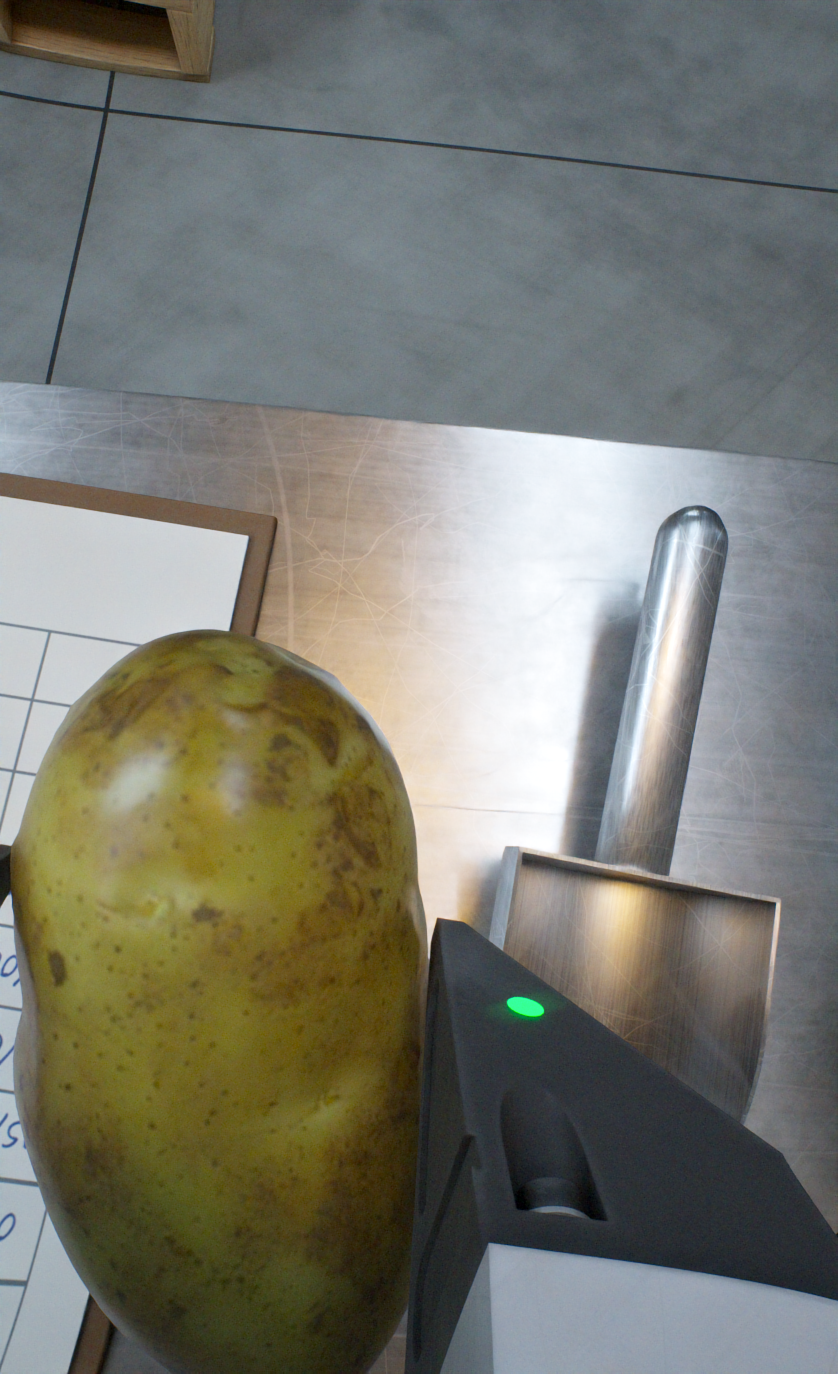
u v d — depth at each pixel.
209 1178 0.102
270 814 0.106
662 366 1.272
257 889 0.104
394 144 1.335
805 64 1.411
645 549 0.235
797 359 1.288
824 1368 0.060
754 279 1.315
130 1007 0.101
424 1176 0.099
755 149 1.371
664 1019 0.202
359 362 1.246
